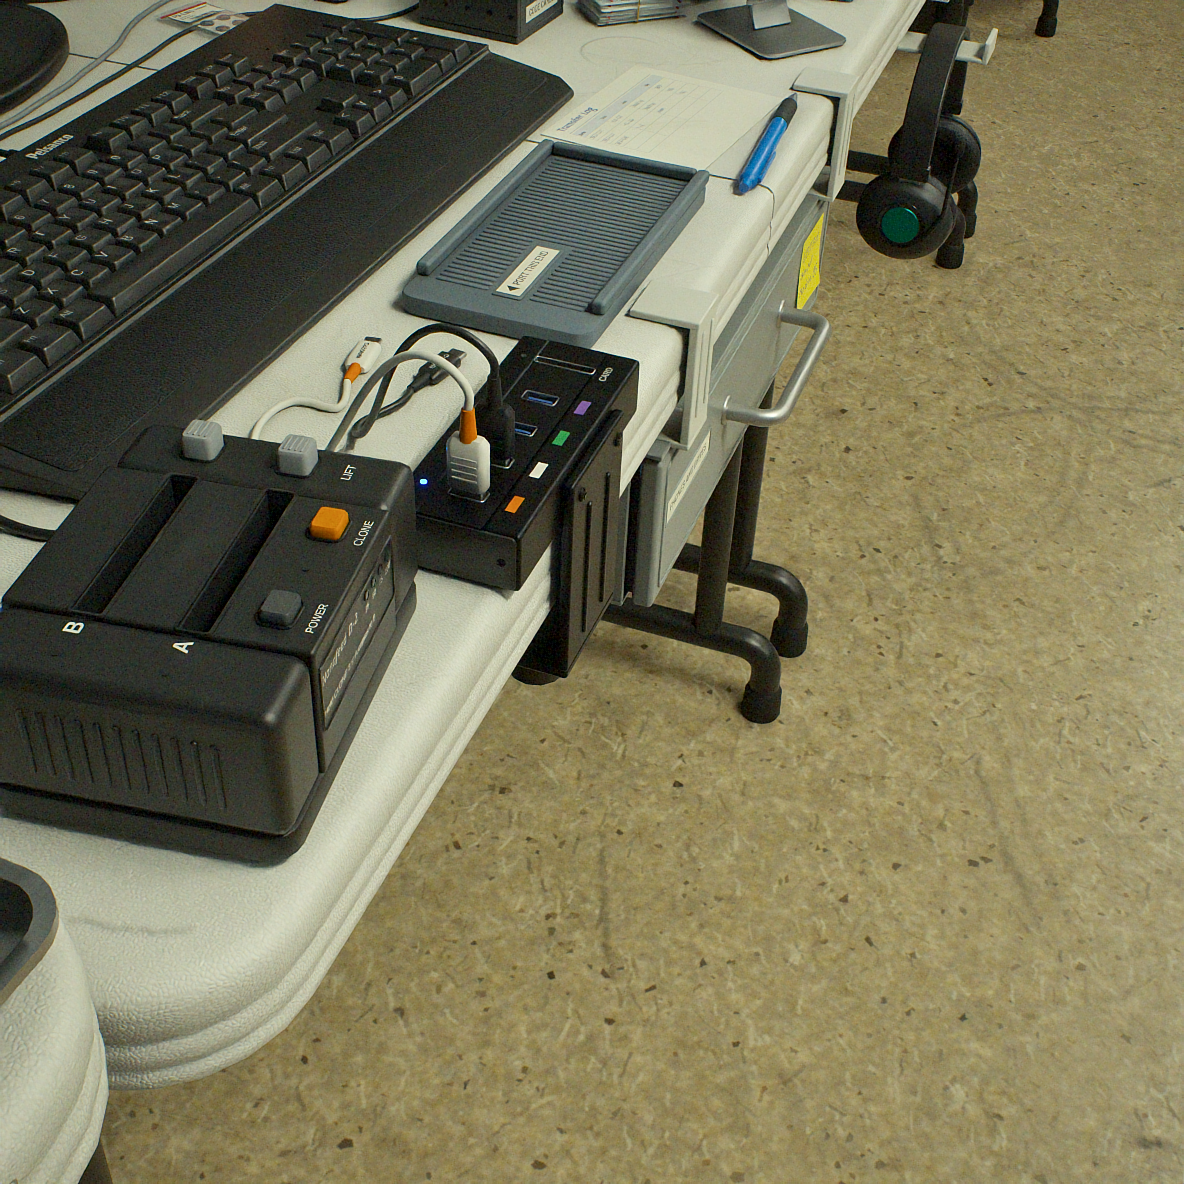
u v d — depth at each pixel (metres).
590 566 0.664
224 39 0.963
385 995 1.520
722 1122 1.428
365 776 0.522
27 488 0.629
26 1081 0.360
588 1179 1.380
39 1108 0.359
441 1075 1.454
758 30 1.052
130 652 0.468
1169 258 2.773
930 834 1.707
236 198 0.784
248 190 0.793
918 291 2.645
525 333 0.736
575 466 0.624
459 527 0.585
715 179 0.883
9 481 0.629
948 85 1.444
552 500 0.606
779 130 0.916
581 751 1.783
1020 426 2.337
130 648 0.469
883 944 1.590
